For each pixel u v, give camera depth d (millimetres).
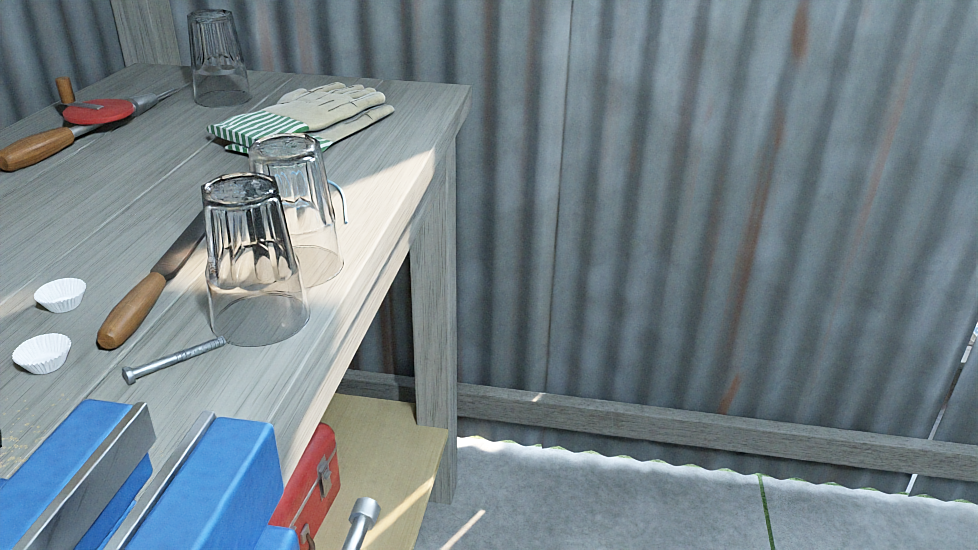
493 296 1585
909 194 1330
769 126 1322
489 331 1636
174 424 560
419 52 1347
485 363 1689
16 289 712
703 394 1637
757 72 1269
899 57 1221
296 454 698
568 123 1368
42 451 362
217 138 1038
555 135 1393
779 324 1506
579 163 1416
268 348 639
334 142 1032
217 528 331
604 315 1578
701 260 1474
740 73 1280
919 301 1429
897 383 1532
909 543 1584
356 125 1051
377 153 1001
